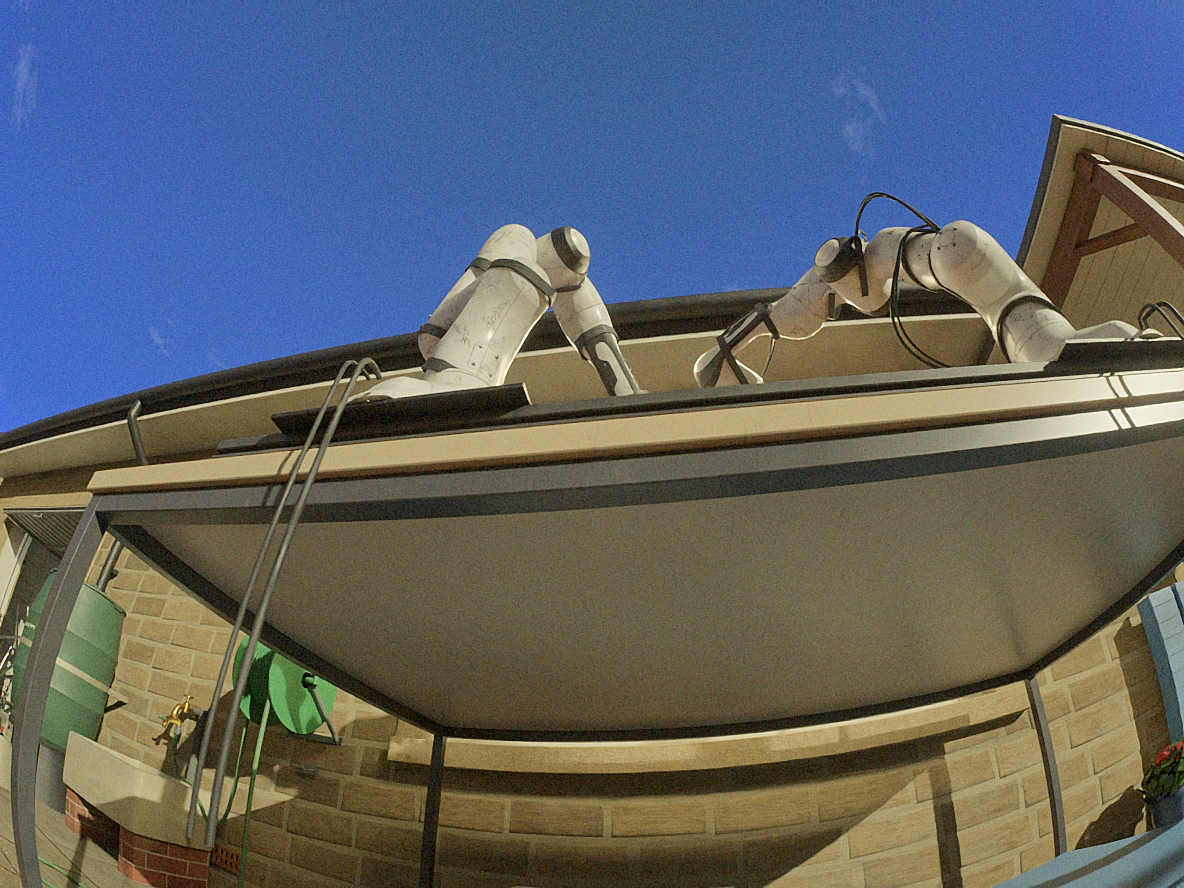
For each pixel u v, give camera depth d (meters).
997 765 1.233
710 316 2.264
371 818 1.437
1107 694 1.234
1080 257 1.559
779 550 0.565
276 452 0.492
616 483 0.419
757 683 1.004
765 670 0.930
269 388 2.516
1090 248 1.470
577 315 1.135
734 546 0.556
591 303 1.139
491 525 0.525
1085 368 0.423
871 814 1.252
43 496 2.938
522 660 0.866
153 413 2.641
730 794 1.388
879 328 2.191
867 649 0.871
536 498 0.431
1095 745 1.135
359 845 1.366
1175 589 1.277
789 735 1.438
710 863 1.252
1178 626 1.176
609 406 0.479
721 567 0.593
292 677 1.504
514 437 0.454
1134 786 0.950
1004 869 0.984
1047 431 0.381
